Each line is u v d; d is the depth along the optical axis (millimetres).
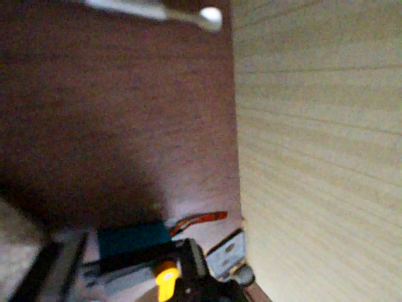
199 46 75
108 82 62
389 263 281
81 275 100
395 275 283
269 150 376
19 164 59
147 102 74
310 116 261
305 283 574
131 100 69
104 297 124
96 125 67
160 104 77
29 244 67
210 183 131
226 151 123
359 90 197
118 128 72
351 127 223
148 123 78
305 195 357
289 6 210
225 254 770
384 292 320
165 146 90
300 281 598
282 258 621
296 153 319
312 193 339
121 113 70
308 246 446
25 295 51
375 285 329
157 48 66
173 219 126
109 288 75
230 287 98
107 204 87
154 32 63
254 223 665
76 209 79
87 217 84
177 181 109
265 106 321
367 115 203
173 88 77
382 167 218
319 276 478
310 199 352
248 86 330
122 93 66
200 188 127
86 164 71
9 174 58
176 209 122
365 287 354
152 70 69
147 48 64
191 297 96
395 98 177
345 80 203
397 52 160
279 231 533
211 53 80
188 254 107
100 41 55
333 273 418
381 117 194
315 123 260
